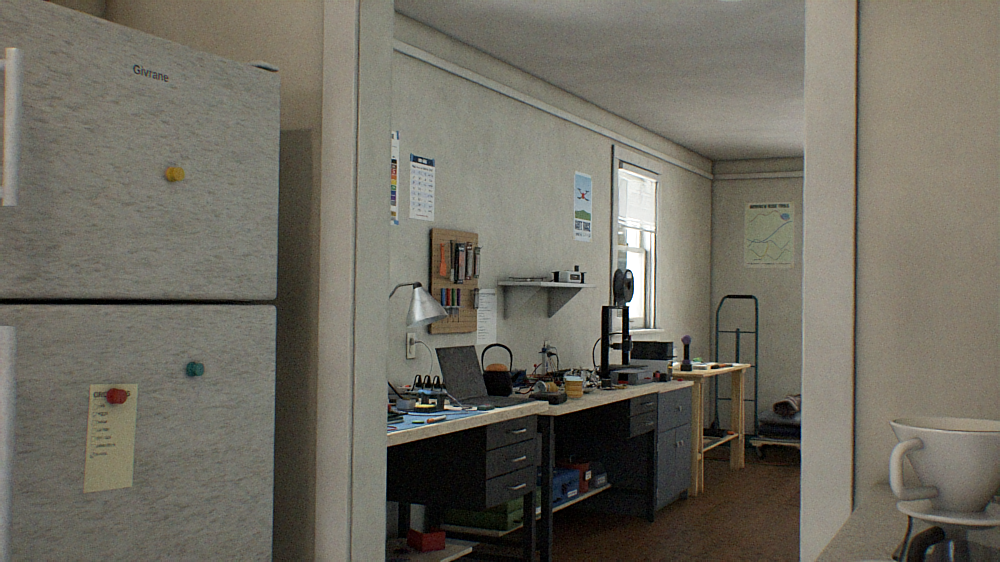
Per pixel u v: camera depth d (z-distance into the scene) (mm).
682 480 6198
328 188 2233
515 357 5527
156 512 1767
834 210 1764
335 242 2222
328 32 2241
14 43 1512
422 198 4653
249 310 1979
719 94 6144
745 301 8896
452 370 4084
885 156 1747
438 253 4741
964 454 891
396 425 3318
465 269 4936
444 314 4025
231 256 1932
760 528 5551
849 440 1746
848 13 1761
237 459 1950
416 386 4396
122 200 1696
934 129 1713
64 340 1594
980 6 1686
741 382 7516
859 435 1756
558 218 6034
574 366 6265
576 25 4640
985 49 1682
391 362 4431
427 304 4014
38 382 1552
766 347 8809
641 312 7613
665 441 5893
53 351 1576
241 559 1962
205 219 1870
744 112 6718
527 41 4941
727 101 6356
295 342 2286
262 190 2011
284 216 2306
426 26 4677
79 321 1620
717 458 7980
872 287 1751
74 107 1609
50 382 1572
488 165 5233
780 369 8753
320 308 2236
